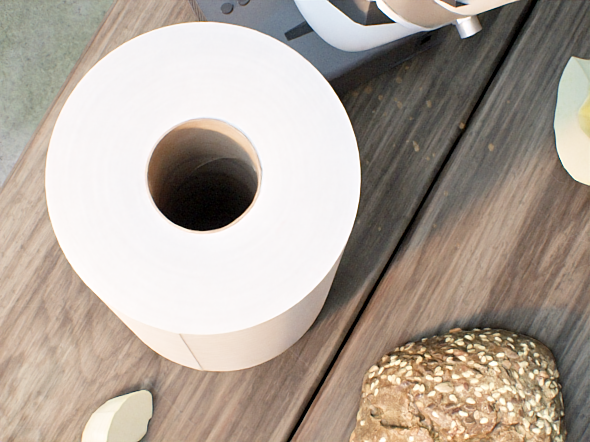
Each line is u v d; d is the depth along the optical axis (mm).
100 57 836
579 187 831
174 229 589
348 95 836
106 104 596
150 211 590
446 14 617
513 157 832
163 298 585
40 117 1708
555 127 830
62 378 809
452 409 769
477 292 821
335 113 597
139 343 813
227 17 792
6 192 824
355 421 809
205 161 675
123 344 813
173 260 587
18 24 1724
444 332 817
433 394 773
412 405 776
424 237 825
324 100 598
